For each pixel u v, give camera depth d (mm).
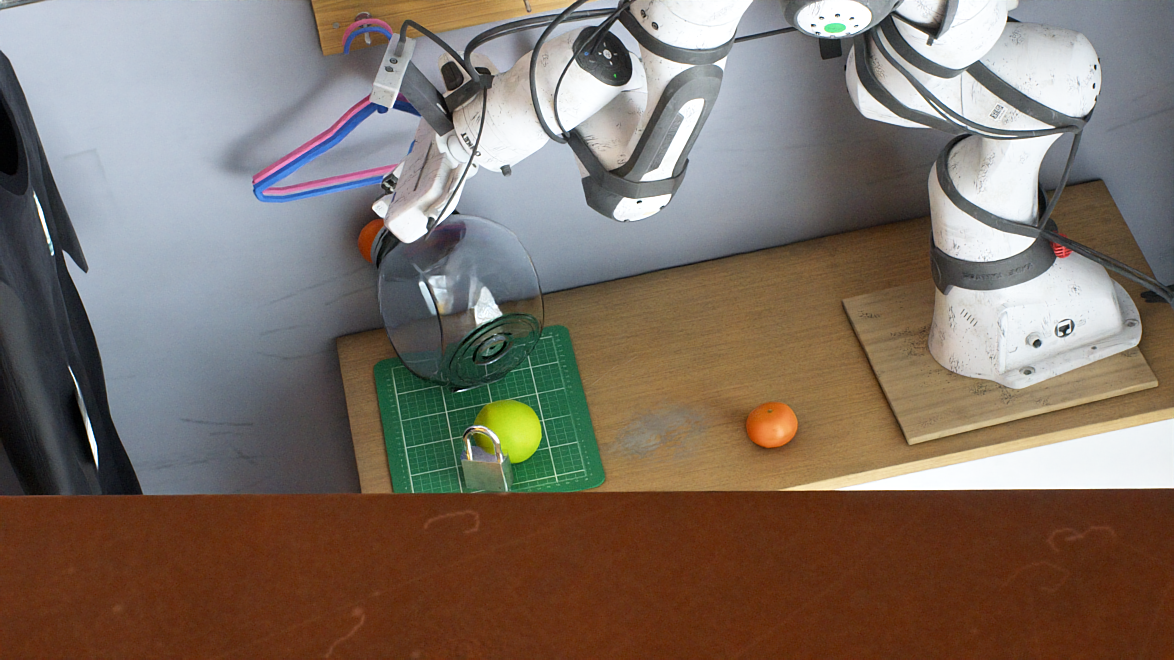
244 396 3814
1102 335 3539
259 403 3822
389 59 3381
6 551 278
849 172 3762
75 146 3597
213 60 3562
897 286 3700
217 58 3562
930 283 3681
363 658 264
